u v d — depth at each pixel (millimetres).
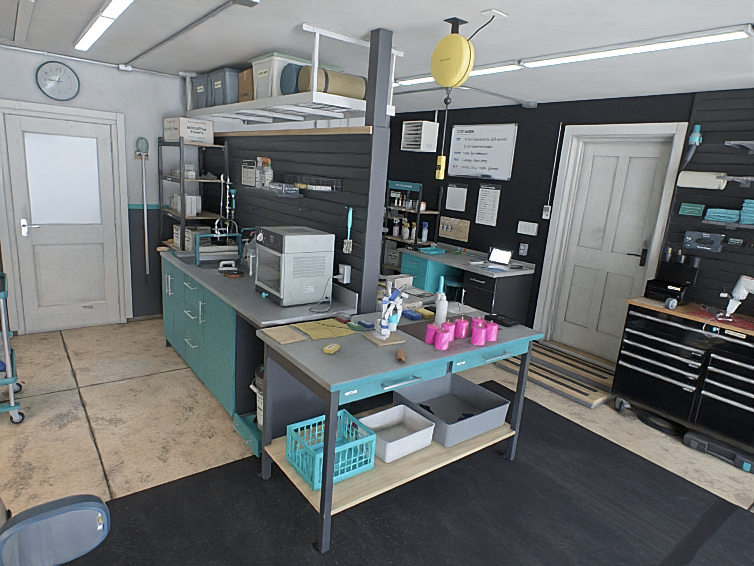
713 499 2822
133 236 4812
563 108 4423
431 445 2756
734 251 3461
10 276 4261
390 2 2198
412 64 3414
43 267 4426
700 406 3302
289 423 2849
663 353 3435
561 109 4440
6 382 2922
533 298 4845
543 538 2403
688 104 3621
